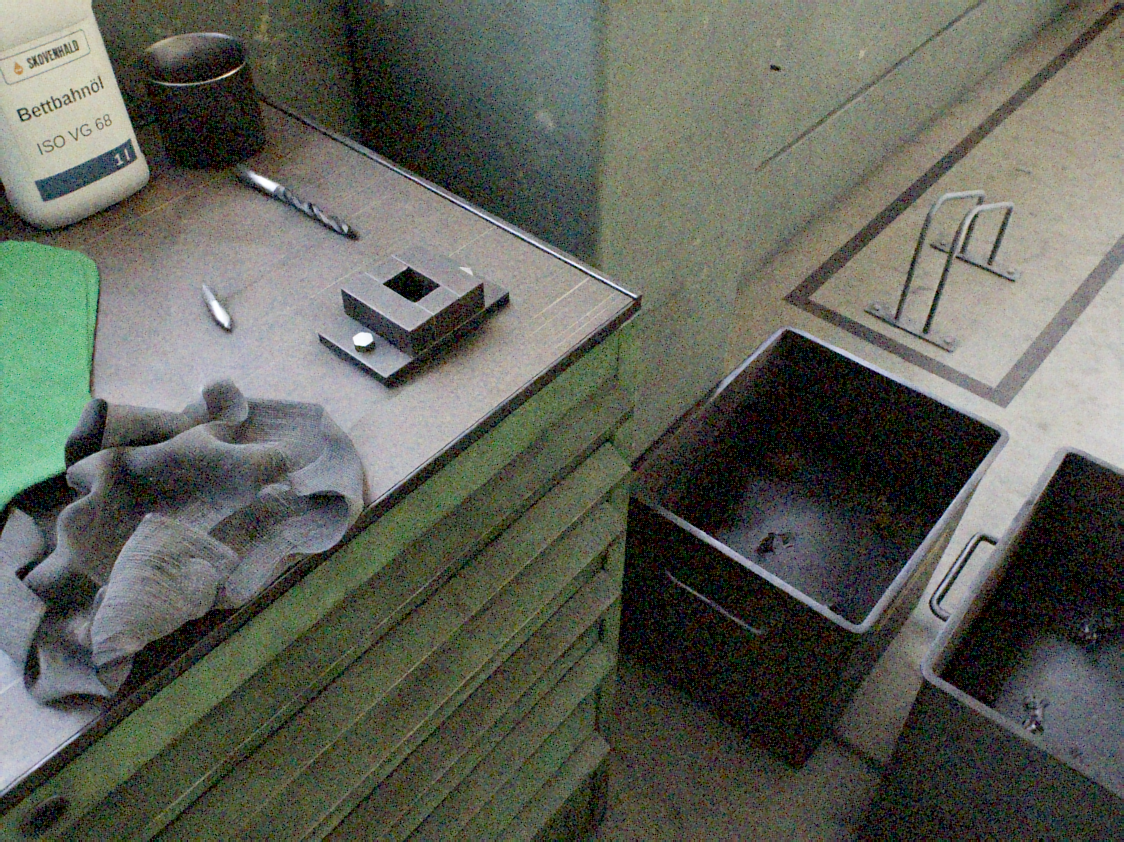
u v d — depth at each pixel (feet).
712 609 4.129
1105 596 4.376
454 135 3.486
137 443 2.017
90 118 2.548
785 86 6.385
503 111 3.250
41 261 2.520
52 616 1.809
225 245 2.605
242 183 2.800
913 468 4.946
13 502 1.974
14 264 2.500
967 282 7.323
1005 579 4.721
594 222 3.265
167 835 2.012
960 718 3.489
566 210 3.312
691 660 4.812
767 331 6.954
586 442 2.462
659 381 4.206
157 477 1.974
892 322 6.995
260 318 2.408
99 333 2.370
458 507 2.268
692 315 4.144
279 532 1.961
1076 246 7.618
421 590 2.175
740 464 5.193
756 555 4.757
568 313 2.423
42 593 1.792
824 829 4.607
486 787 3.126
